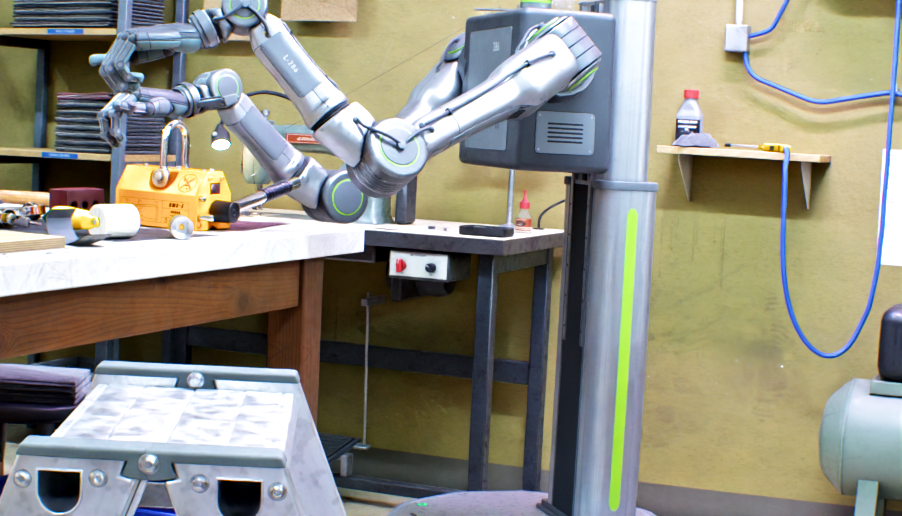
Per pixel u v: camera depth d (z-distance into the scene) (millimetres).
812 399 4137
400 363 4460
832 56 4069
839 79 4065
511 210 4313
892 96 3898
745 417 4207
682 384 4268
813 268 4119
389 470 4607
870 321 4069
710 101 4198
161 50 2508
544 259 4259
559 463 3169
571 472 3104
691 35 4207
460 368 4393
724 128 4188
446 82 3195
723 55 4178
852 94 4055
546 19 2855
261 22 2493
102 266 2030
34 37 4783
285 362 2700
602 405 3024
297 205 4672
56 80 4974
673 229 4255
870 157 4046
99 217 2241
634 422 3044
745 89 4161
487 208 4451
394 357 4466
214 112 4761
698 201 4225
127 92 2488
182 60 4755
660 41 4240
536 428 4314
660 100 4249
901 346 3730
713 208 4211
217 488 1178
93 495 1175
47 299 2022
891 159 4025
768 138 4145
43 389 3068
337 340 4647
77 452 1169
